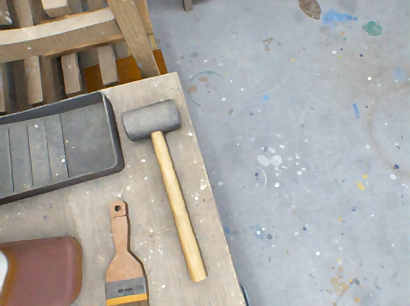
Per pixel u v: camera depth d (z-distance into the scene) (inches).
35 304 12.55
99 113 19.98
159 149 17.87
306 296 48.17
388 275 49.09
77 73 27.34
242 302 16.55
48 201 18.31
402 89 59.72
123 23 18.08
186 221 16.88
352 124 57.39
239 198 53.13
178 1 66.66
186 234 16.62
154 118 17.70
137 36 19.66
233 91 59.69
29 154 18.54
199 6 66.18
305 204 52.77
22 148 18.67
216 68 61.32
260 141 56.42
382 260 49.78
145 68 23.66
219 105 58.77
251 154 55.63
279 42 63.18
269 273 49.33
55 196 18.41
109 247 17.48
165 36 63.76
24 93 38.03
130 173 18.84
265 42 63.19
